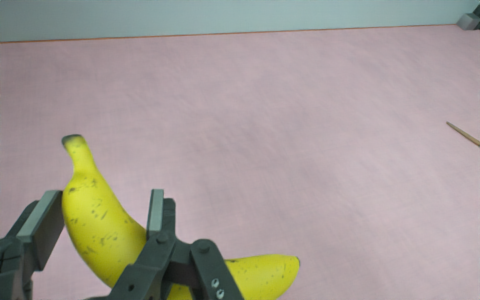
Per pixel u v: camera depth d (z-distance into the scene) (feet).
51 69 1.737
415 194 1.614
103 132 1.523
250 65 2.083
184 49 2.069
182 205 1.348
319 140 1.745
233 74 1.990
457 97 2.268
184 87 1.832
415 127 1.965
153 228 0.474
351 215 1.465
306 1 2.315
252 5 2.187
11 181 1.283
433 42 2.771
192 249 0.440
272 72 2.075
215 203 1.382
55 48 1.854
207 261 0.424
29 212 0.494
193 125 1.654
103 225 0.513
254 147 1.629
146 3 1.925
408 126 1.959
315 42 2.420
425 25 2.973
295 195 1.482
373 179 1.630
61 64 1.776
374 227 1.445
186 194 1.385
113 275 0.498
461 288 1.326
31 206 0.507
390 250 1.383
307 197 1.487
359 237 1.398
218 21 2.192
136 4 1.909
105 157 1.434
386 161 1.730
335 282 1.249
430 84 2.318
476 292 1.326
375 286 1.267
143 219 1.278
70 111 1.570
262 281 0.580
